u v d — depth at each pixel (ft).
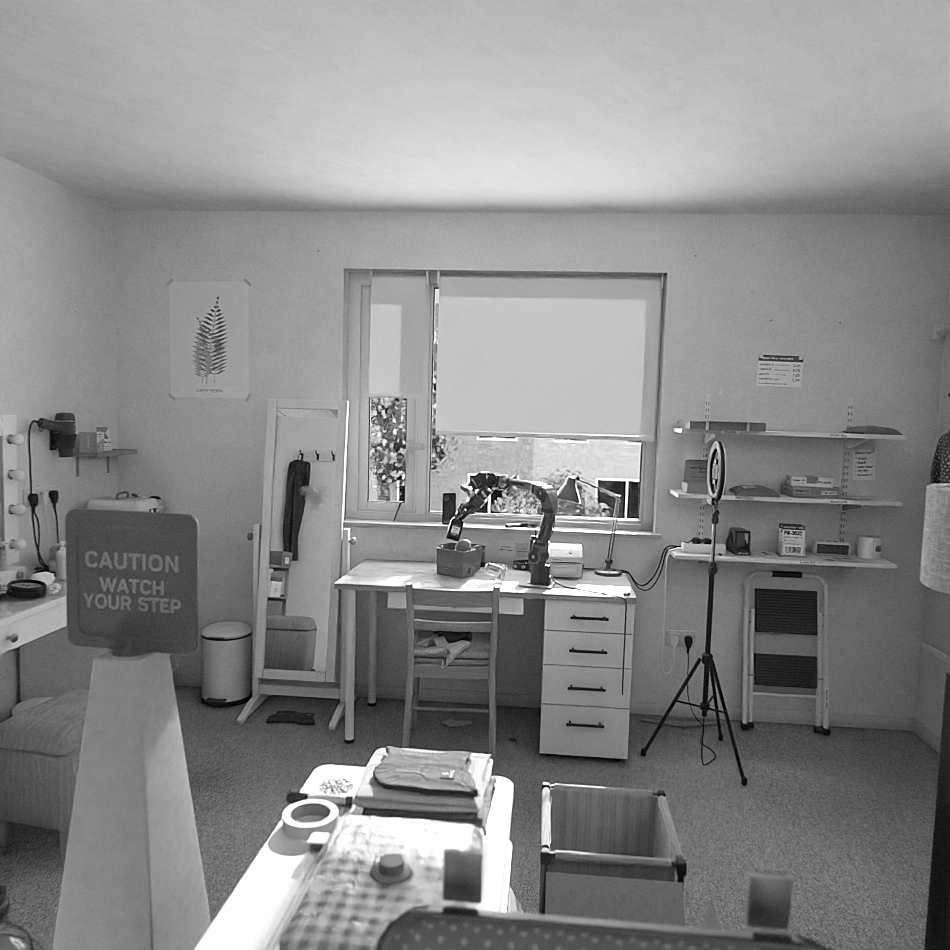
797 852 8.875
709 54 6.907
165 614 4.562
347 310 13.125
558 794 7.368
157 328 13.170
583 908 5.969
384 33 6.694
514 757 11.128
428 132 9.028
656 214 12.284
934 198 11.056
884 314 12.089
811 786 10.501
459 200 11.870
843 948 7.271
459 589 10.918
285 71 7.505
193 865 4.870
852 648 12.529
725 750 11.570
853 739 12.111
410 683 10.720
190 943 4.786
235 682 12.719
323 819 4.652
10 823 9.008
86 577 4.621
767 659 12.360
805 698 12.330
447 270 12.705
